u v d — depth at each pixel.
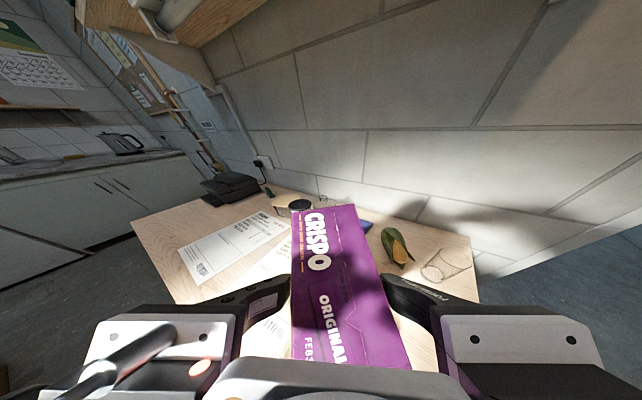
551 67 0.207
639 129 0.204
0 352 0.708
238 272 0.374
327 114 0.422
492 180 0.328
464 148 0.315
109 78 1.125
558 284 0.875
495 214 0.371
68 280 1.037
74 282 1.021
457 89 0.265
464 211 0.407
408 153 0.380
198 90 0.656
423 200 0.449
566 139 0.241
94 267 1.127
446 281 0.332
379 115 0.356
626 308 0.757
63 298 0.926
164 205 1.473
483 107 0.263
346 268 0.098
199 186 1.650
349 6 0.264
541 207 0.316
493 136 0.281
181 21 0.271
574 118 0.224
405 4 0.233
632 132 0.208
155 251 0.450
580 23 0.179
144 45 0.416
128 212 1.298
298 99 0.437
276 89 0.452
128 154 1.265
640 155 0.217
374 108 0.352
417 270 0.359
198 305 0.054
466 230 0.443
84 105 1.240
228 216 0.605
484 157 0.308
